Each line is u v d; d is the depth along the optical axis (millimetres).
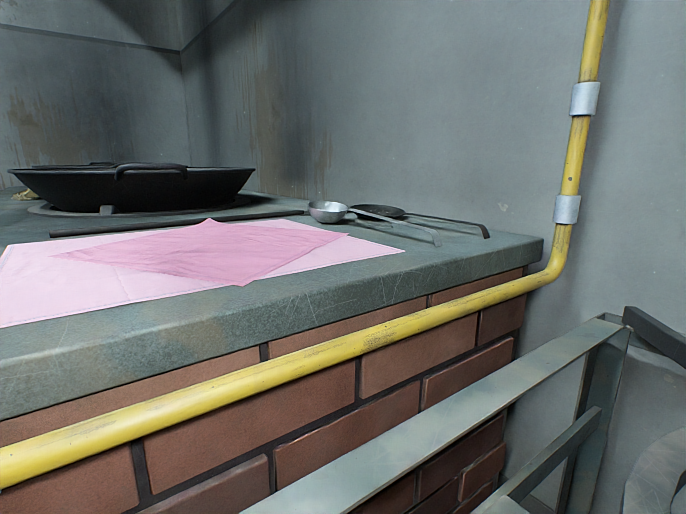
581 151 510
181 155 2240
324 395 407
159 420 243
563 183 531
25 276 385
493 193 681
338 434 434
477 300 440
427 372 520
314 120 1112
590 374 522
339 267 426
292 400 382
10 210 914
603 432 529
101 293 336
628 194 516
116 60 1954
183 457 324
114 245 523
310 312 352
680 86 457
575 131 507
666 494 209
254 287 358
